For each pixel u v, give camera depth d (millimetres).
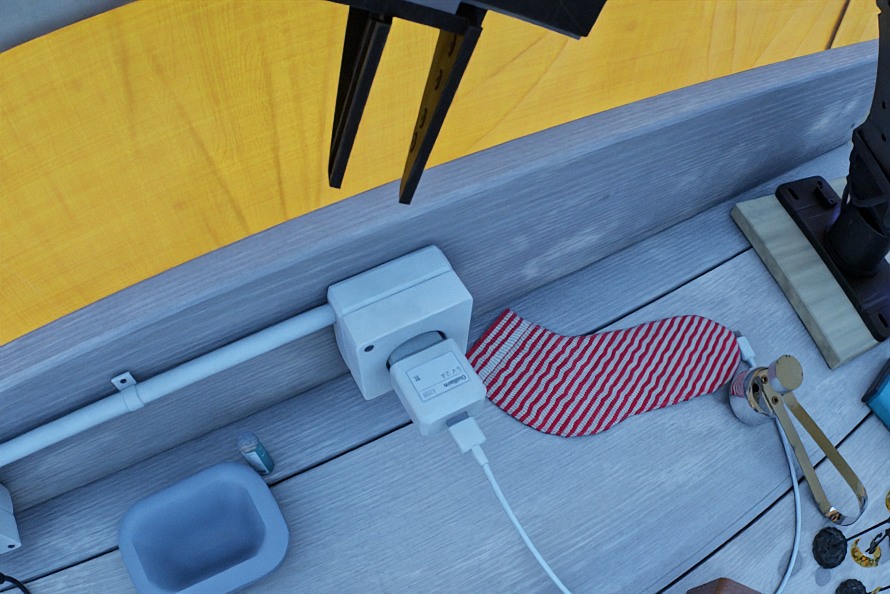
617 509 404
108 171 336
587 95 509
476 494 409
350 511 399
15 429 303
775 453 427
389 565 379
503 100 466
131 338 305
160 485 399
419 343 371
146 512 348
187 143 355
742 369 468
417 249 377
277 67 347
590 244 488
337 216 344
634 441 433
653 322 486
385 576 375
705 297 507
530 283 487
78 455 357
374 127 425
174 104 328
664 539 391
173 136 345
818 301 487
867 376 466
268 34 326
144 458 402
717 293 510
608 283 512
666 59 520
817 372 468
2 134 274
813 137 569
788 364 399
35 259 349
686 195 511
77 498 386
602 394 450
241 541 376
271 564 338
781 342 484
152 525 352
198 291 313
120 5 256
